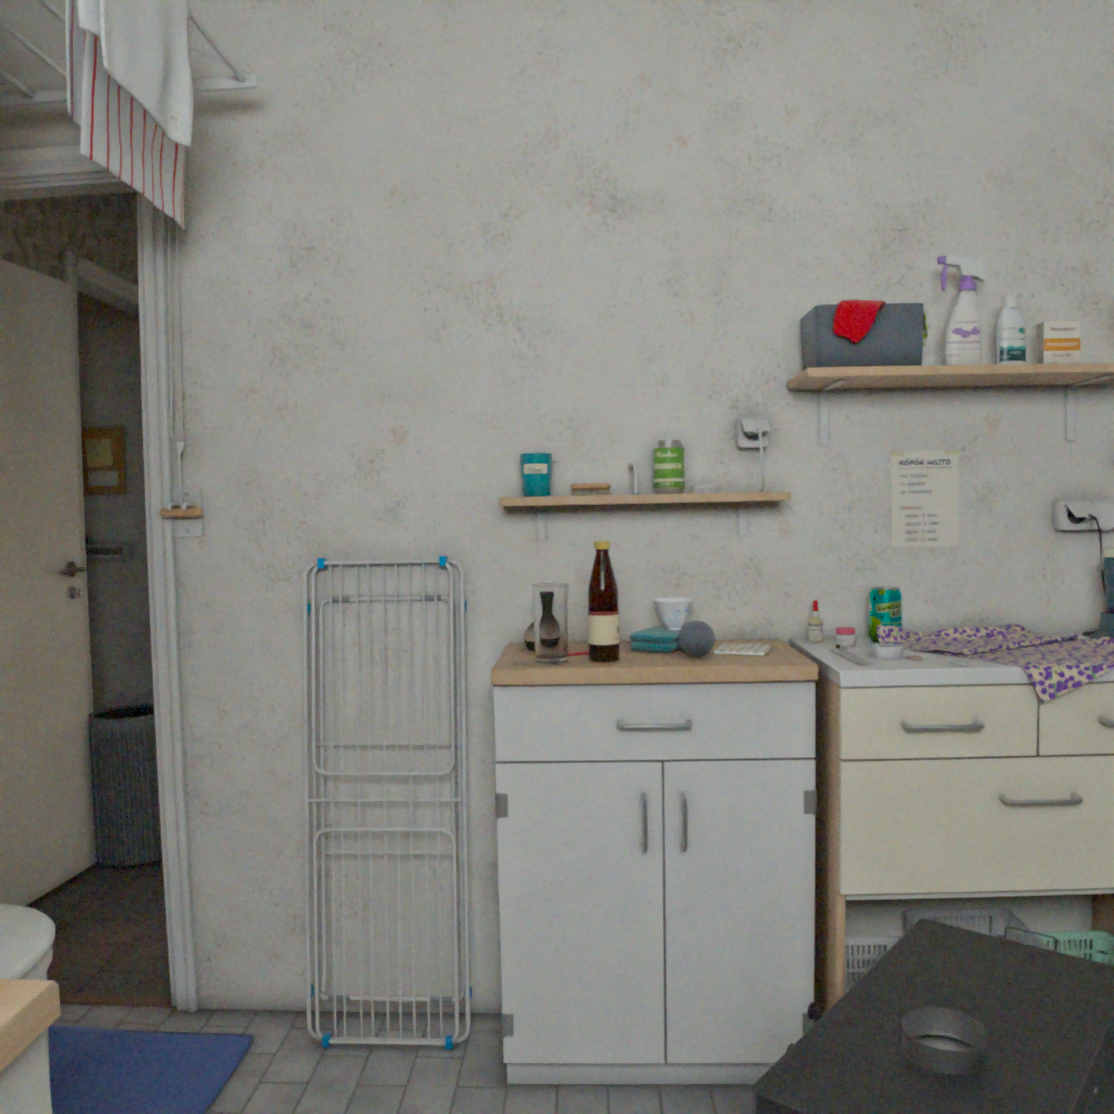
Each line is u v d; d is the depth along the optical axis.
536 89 1.976
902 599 1.994
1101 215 1.936
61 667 2.854
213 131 2.010
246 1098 1.767
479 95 1.982
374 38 1.985
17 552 2.664
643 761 1.708
